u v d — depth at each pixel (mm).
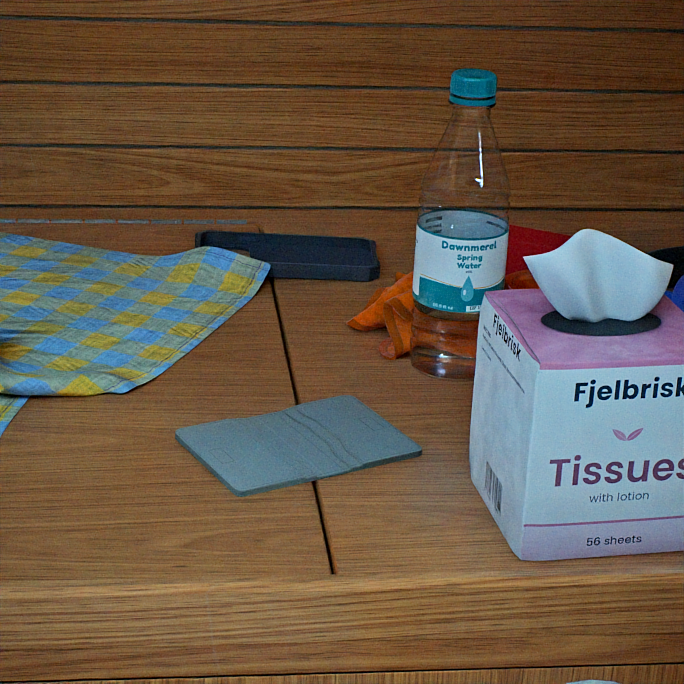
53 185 1492
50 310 1268
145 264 1368
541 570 874
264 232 1463
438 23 1475
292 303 1307
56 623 843
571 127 1526
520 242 1442
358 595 857
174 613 848
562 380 908
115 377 1140
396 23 1471
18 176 1485
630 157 1545
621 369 912
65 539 951
